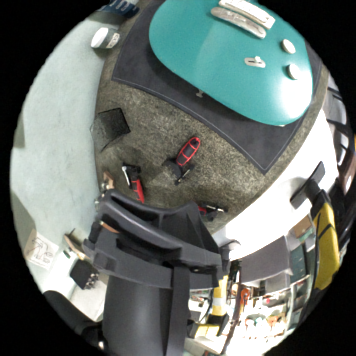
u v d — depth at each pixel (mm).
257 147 191
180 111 210
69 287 244
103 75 190
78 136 252
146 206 62
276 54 52
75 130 226
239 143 202
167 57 119
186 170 280
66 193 276
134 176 332
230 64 100
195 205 144
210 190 288
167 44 102
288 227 317
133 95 214
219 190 279
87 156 346
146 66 166
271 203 299
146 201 404
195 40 89
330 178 132
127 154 316
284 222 314
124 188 414
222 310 264
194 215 126
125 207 55
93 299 391
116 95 222
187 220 109
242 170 232
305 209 246
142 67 168
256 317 1220
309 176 194
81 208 412
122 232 54
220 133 206
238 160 224
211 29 68
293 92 74
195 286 50
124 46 133
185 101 194
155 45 106
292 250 1355
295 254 1187
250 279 893
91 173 417
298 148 149
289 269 562
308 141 156
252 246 445
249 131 183
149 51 143
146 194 382
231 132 197
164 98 201
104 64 167
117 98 227
